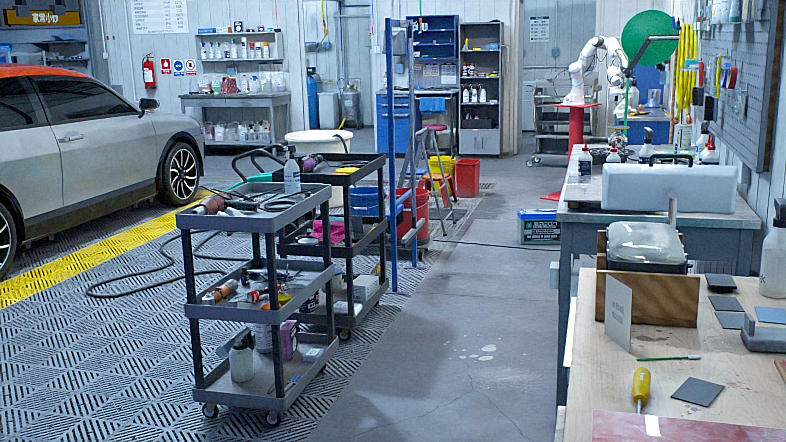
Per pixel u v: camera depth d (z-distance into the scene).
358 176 3.743
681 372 1.442
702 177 2.354
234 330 4.083
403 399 3.255
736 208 2.745
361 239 3.839
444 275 4.928
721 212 2.372
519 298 4.462
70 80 5.836
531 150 10.121
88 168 5.834
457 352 3.724
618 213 2.716
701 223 2.626
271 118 9.831
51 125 5.494
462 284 4.740
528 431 2.966
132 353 3.814
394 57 9.830
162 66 10.760
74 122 5.734
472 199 7.201
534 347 3.759
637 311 1.679
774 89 2.518
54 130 5.503
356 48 12.959
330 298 3.470
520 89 10.108
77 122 5.766
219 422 3.112
